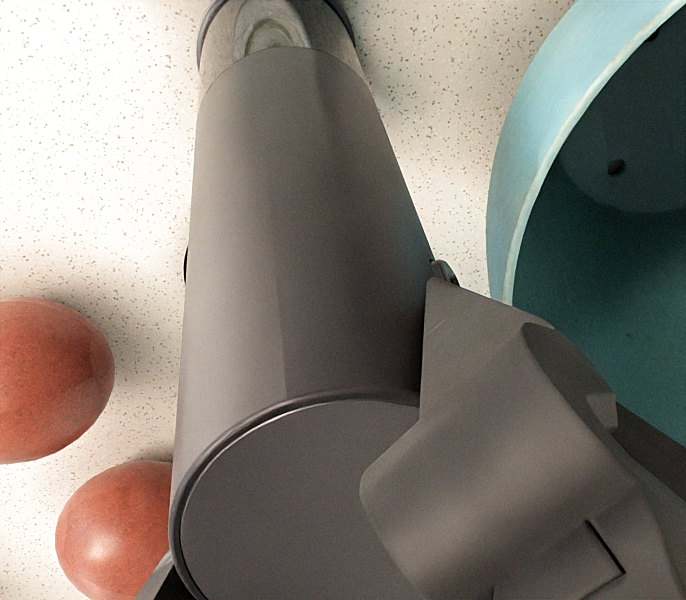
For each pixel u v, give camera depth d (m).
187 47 0.309
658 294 0.342
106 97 0.315
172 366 0.377
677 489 0.102
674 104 0.334
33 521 0.412
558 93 0.216
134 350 0.371
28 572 0.428
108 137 0.323
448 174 0.345
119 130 0.322
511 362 0.071
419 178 0.344
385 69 0.321
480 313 0.109
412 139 0.336
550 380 0.068
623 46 0.199
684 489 0.101
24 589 0.433
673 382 0.321
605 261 0.342
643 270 0.345
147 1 0.300
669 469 0.103
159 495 0.363
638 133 0.339
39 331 0.316
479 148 0.340
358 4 0.308
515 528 0.068
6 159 0.323
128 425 0.390
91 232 0.341
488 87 0.328
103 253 0.346
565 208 0.339
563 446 0.066
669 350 0.330
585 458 0.066
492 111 0.333
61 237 0.341
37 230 0.339
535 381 0.068
